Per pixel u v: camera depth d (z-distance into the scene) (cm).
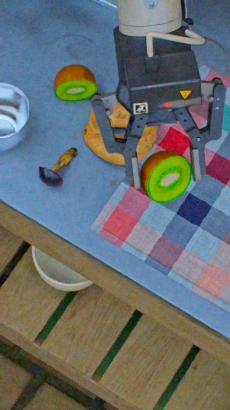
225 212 153.0
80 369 205.6
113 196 153.2
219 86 122.6
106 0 163.0
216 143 156.7
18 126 155.9
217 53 162.1
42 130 156.6
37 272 211.9
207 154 156.0
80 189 153.7
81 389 231.2
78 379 210.7
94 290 211.1
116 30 120.9
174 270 149.8
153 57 111.8
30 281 211.2
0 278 239.4
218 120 124.1
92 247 150.7
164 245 151.0
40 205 152.6
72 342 207.3
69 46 161.5
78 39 162.0
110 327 208.6
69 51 161.2
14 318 208.5
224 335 147.3
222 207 153.2
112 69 160.5
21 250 241.1
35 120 157.1
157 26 117.6
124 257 150.4
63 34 162.2
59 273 211.1
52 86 159.1
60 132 156.6
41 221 151.8
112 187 154.0
